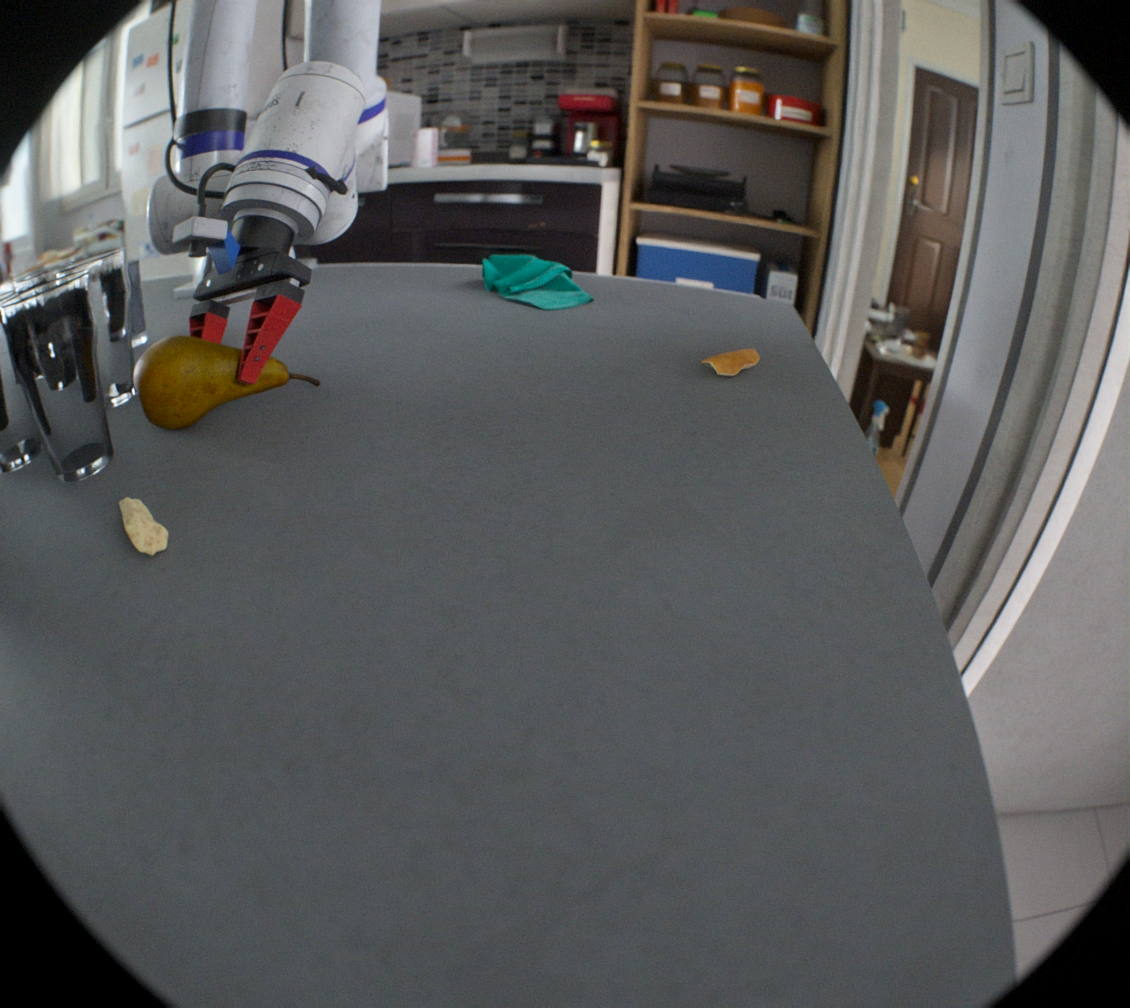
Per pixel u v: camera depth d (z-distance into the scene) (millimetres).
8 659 178
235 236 394
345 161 474
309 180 405
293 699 204
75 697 176
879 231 1323
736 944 133
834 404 499
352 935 128
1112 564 502
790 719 212
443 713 208
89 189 2155
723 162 1708
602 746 201
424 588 268
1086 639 563
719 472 377
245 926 120
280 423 407
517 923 140
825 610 267
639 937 137
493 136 1808
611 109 1481
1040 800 747
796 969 123
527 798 180
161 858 131
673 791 184
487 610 259
